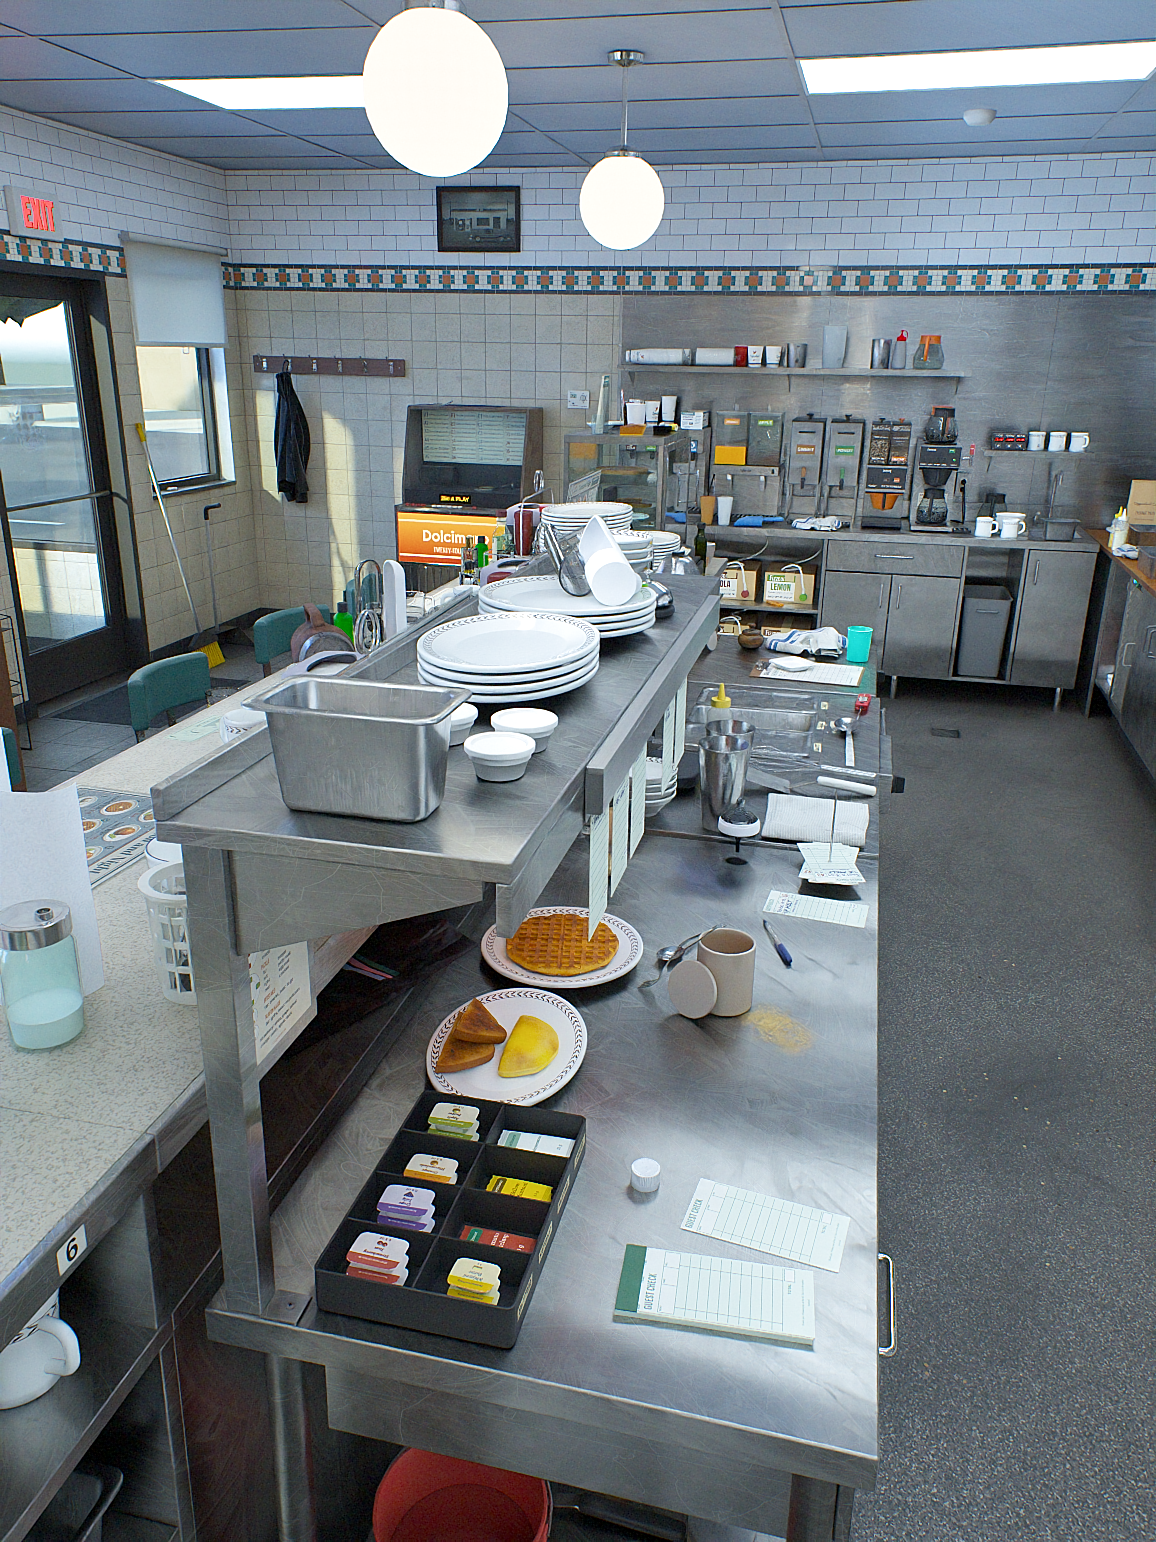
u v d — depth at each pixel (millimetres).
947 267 6222
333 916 987
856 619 6223
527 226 6657
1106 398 6243
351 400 7232
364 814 984
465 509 6701
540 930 1841
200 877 993
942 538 5975
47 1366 1055
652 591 1667
